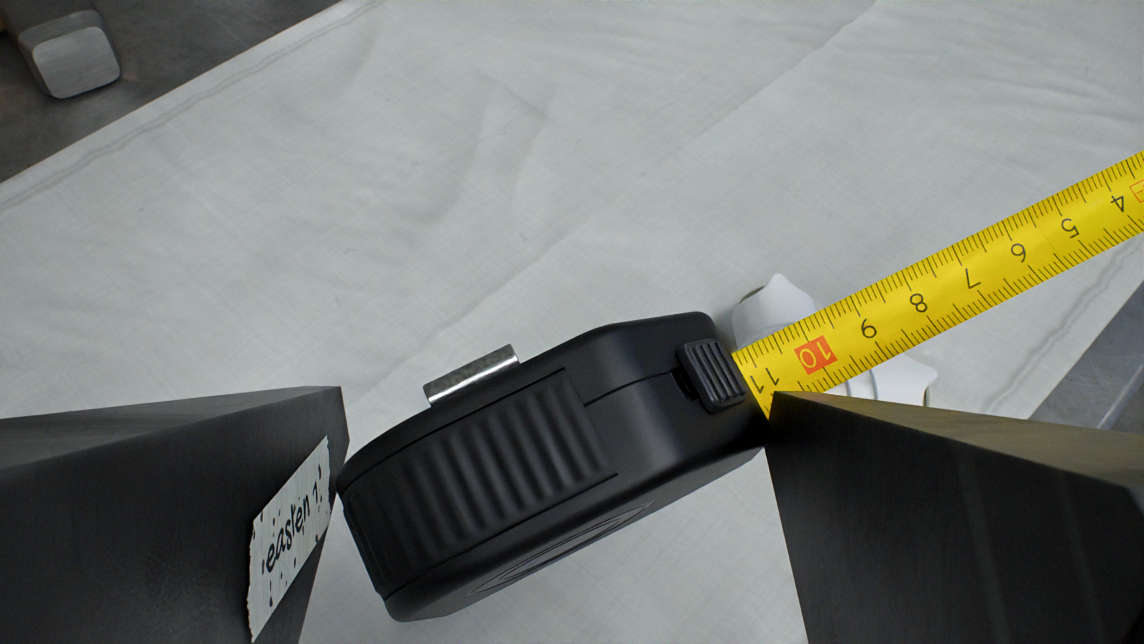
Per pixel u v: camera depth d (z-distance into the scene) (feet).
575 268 1.023
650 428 0.405
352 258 1.016
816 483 0.389
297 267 1.005
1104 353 0.999
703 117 1.168
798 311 0.906
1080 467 0.204
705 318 0.475
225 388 0.918
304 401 0.398
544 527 0.395
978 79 1.235
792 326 0.555
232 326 0.959
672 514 0.867
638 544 0.849
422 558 0.400
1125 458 0.220
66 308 0.961
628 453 0.401
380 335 0.962
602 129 1.147
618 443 0.403
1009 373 0.975
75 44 1.086
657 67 1.216
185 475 0.271
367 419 0.907
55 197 1.043
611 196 1.086
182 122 1.118
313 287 0.992
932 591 0.268
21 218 1.024
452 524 0.397
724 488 0.885
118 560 0.231
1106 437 0.266
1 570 0.182
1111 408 0.961
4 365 0.920
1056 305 1.029
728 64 1.227
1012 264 0.562
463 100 1.163
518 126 1.142
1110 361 0.993
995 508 0.230
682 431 0.413
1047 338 1.003
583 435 0.404
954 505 0.254
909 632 0.285
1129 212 0.567
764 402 0.546
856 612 0.335
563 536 0.404
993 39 1.284
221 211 1.044
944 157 1.150
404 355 0.950
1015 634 0.219
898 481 0.296
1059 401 0.962
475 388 0.413
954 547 0.253
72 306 0.963
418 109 1.150
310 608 0.802
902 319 0.556
